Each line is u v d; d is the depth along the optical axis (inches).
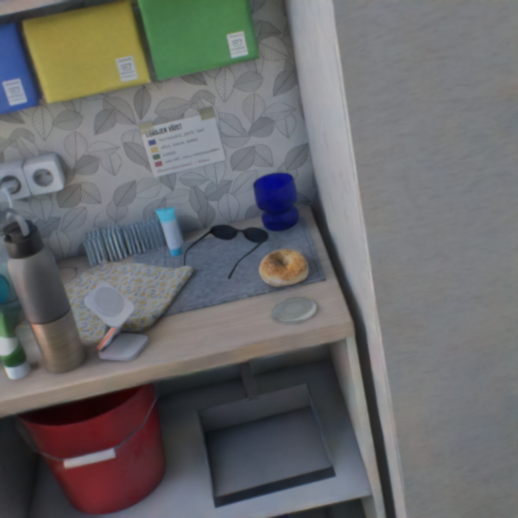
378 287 51.87
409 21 44.92
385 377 55.45
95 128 70.29
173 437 76.71
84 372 59.85
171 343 60.85
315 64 55.83
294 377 80.71
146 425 68.53
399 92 46.56
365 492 67.44
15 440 72.47
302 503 67.34
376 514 68.44
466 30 45.44
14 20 66.02
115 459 67.40
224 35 64.01
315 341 59.41
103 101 69.38
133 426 67.17
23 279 56.66
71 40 63.07
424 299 52.56
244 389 80.57
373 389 64.07
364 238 50.59
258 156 72.73
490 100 47.29
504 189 49.77
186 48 64.16
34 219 73.30
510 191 49.87
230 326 61.28
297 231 71.15
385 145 47.83
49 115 69.47
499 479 59.51
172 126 70.78
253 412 76.04
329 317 59.95
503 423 57.40
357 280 58.59
